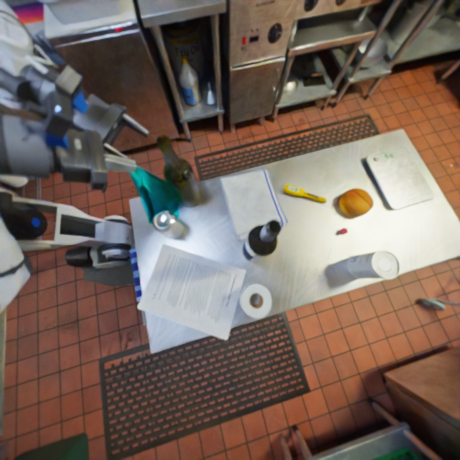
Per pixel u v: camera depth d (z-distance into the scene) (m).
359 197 0.585
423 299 1.348
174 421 1.207
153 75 1.109
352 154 0.680
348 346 1.324
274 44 1.132
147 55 1.011
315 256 0.587
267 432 1.201
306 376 1.278
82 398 1.247
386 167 0.646
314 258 0.586
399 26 1.618
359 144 0.691
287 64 1.313
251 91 1.364
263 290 0.506
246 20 0.987
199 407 1.227
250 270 0.577
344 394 1.252
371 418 1.219
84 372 1.285
